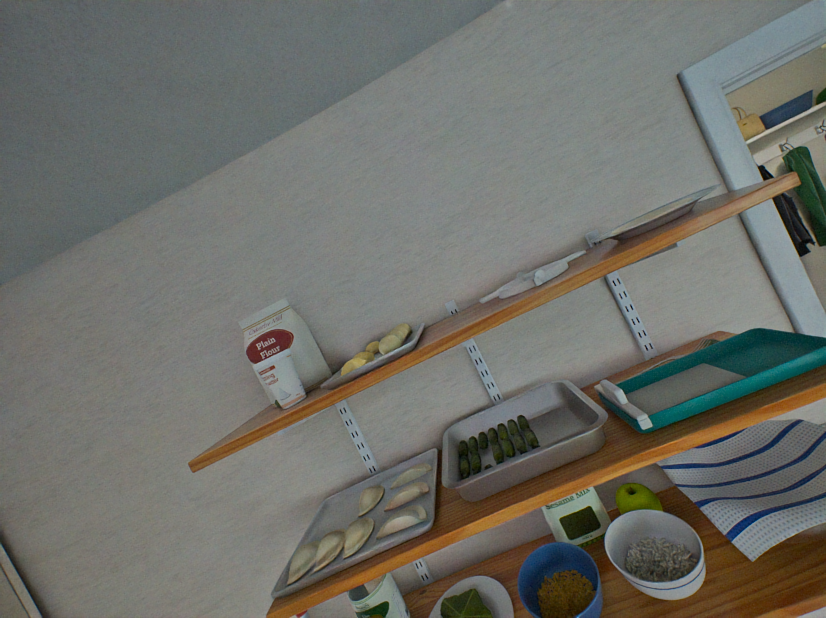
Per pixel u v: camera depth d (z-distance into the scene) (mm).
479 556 853
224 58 566
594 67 748
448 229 796
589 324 790
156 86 560
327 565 617
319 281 829
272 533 889
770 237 734
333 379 609
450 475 614
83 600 940
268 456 874
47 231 771
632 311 766
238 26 528
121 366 882
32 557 941
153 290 861
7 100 485
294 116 769
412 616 791
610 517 785
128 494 908
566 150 764
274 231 827
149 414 887
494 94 766
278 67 629
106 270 865
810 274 2886
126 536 918
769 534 531
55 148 586
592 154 761
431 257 804
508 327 804
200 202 834
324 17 580
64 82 495
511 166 775
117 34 468
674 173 752
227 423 875
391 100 783
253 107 690
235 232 834
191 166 773
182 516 903
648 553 664
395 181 796
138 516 911
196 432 882
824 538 542
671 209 557
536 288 555
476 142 776
